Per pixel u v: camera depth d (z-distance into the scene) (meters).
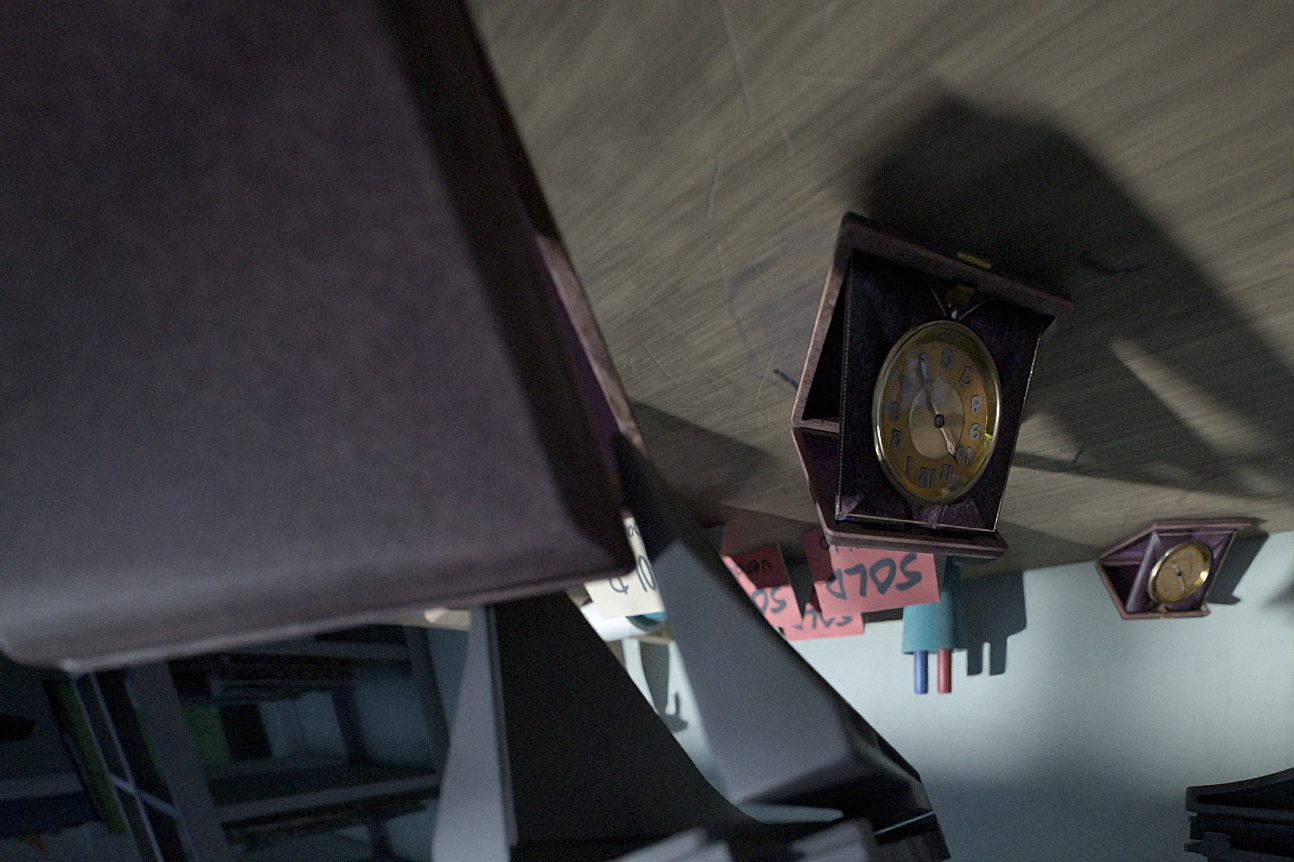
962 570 0.460
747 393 0.177
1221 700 0.419
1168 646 0.429
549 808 0.077
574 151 0.097
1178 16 0.080
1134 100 0.092
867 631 0.571
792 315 0.141
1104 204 0.111
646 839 0.099
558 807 0.079
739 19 0.079
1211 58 0.086
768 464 0.232
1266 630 0.395
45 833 1.792
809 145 0.097
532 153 0.097
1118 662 0.451
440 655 1.112
